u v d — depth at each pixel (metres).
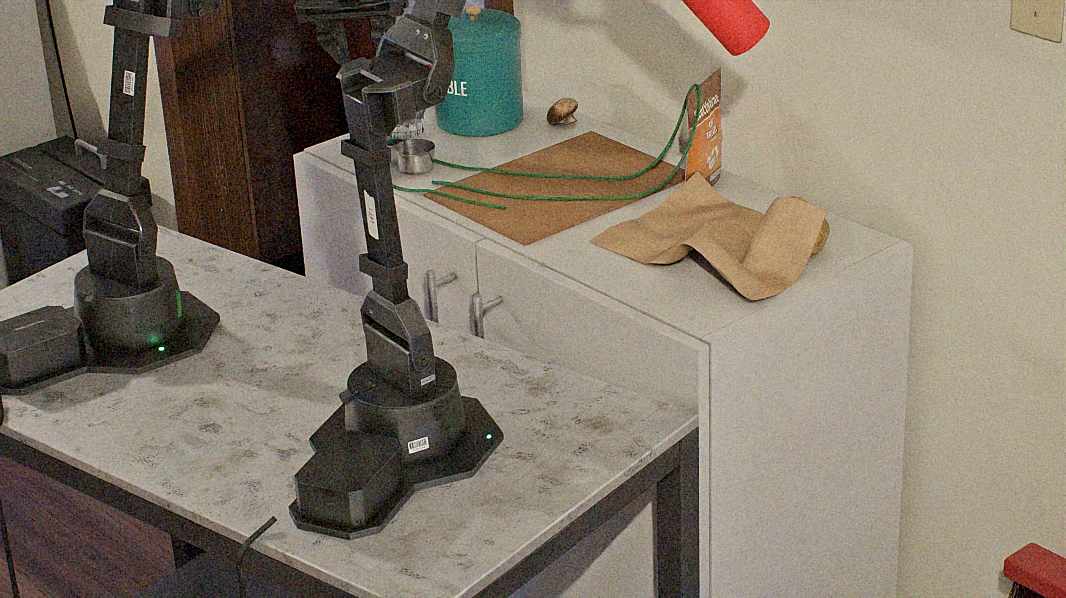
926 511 2.762
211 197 4.068
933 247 2.591
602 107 2.995
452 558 2.156
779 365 2.476
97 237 2.558
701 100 2.681
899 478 2.733
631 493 2.322
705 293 2.485
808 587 2.675
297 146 4.267
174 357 2.549
